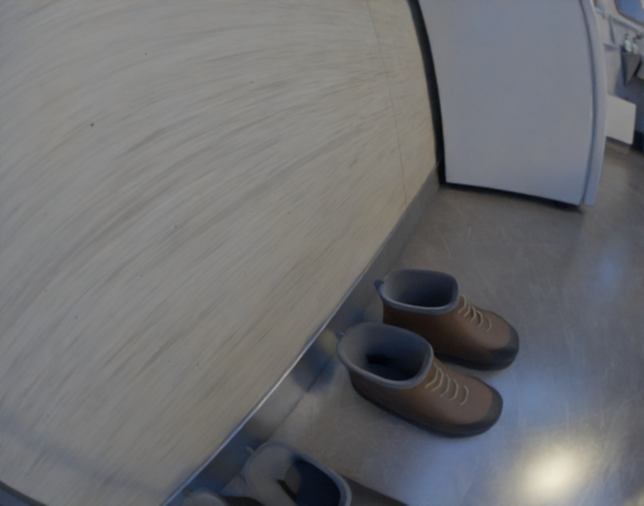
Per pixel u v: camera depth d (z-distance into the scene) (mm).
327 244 423
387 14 438
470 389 303
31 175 107
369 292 573
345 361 334
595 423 183
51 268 135
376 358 419
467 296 521
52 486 92
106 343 181
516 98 526
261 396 368
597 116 353
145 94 166
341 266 471
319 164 367
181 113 199
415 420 336
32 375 114
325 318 465
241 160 266
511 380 341
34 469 81
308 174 354
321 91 336
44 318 130
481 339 357
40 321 127
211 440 297
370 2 378
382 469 306
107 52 123
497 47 458
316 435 383
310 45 295
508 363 351
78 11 78
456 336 371
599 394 216
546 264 496
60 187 131
